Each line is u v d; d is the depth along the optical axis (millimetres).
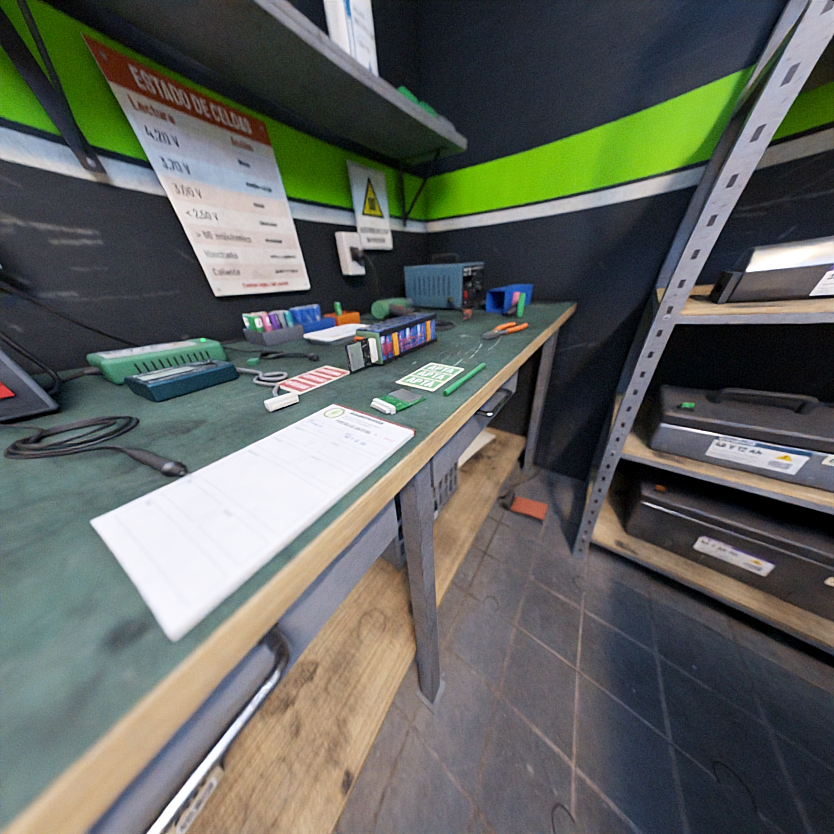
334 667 674
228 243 690
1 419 368
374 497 248
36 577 198
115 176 571
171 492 244
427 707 755
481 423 585
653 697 780
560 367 1236
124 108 557
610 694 780
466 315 864
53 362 558
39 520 238
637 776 688
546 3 892
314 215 865
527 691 778
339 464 262
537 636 871
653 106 849
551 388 1298
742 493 861
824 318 555
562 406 1306
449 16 1011
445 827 638
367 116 771
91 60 546
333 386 448
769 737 751
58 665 157
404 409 366
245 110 700
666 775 693
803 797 697
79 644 162
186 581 176
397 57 1013
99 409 406
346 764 567
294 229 804
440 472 461
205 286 689
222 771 571
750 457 706
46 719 142
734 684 813
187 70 626
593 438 1293
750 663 850
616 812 656
